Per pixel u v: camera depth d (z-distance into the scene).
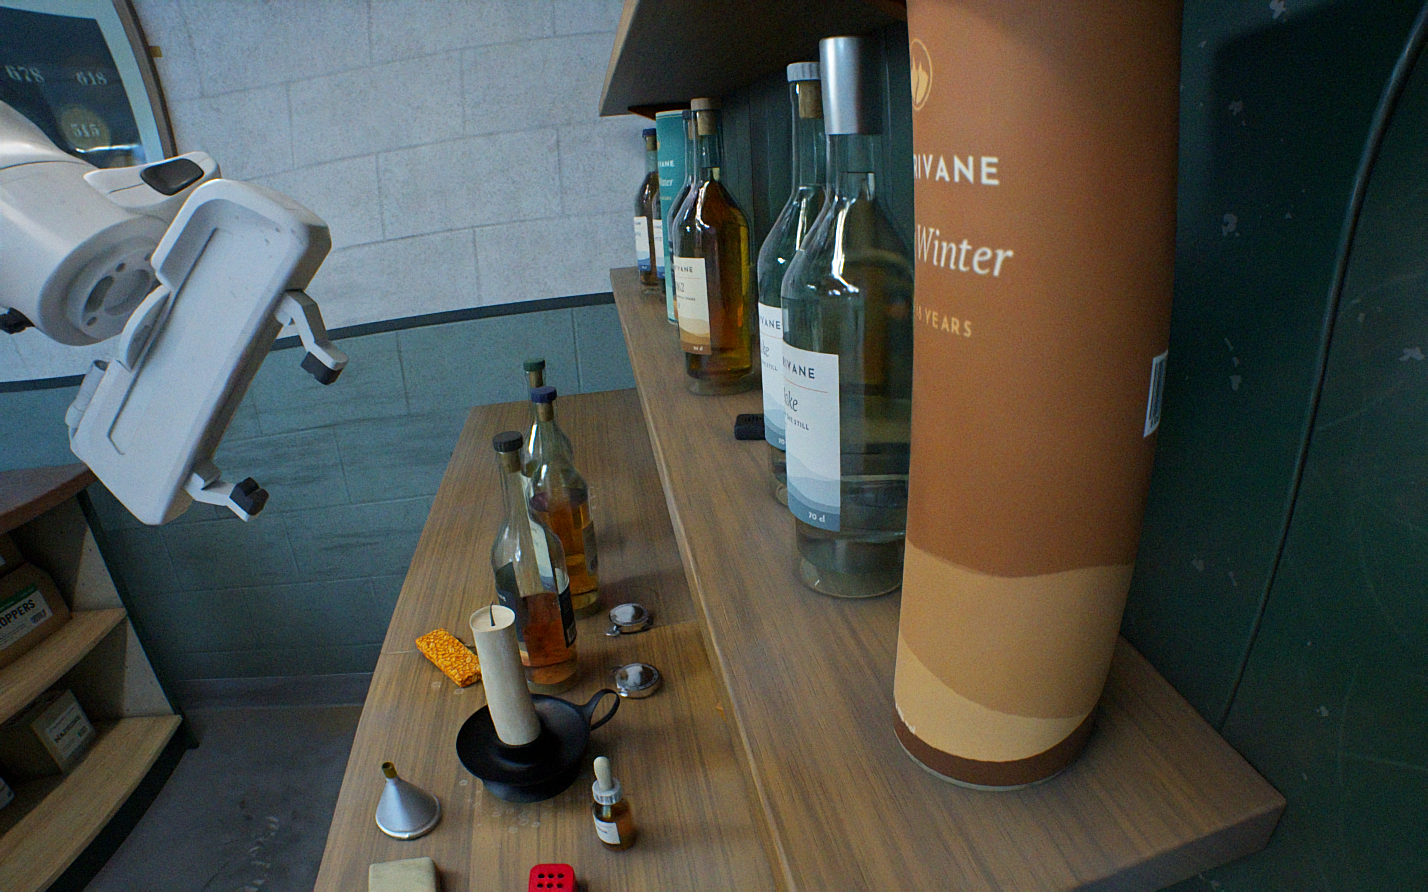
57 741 1.607
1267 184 0.233
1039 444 0.223
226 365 0.331
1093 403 0.215
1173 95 0.187
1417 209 0.185
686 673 0.859
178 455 0.339
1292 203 0.223
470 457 1.519
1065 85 0.180
